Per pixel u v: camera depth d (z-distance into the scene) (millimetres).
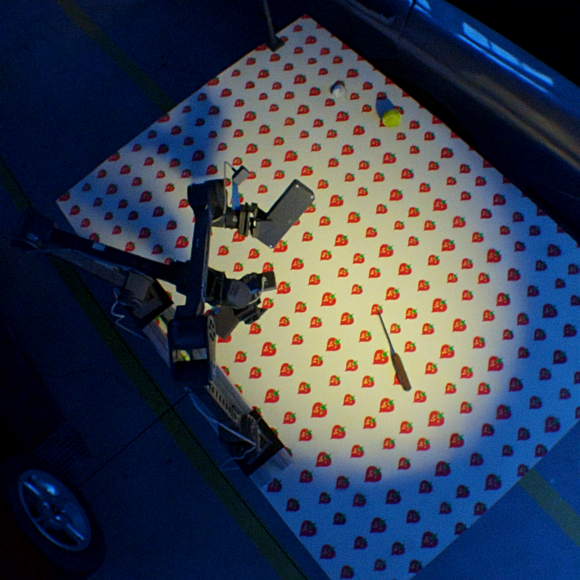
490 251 1564
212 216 1231
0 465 1805
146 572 2041
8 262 2643
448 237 1598
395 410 1450
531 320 1477
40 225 1117
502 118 1595
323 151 1761
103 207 1812
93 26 3152
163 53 2972
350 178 1712
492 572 1865
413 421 1433
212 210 1244
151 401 2288
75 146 2832
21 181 2810
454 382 1452
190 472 2161
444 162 1685
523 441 1370
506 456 1364
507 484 1339
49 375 2397
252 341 1576
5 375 2315
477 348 1474
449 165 1679
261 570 1989
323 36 1934
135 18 3115
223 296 1169
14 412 2248
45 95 3007
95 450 2246
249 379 1538
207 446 2189
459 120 1855
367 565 1321
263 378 1534
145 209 1784
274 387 1520
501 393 1422
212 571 2011
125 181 1835
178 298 1656
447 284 1550
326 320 1566
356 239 1638
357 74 1851
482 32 1506
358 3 1745
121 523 2123
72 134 2866
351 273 1604
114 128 2832
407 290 1561
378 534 1345
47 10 3286
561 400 1390
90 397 2333
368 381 1488
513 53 1462
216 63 2884
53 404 2271
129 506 2144
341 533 1359
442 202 1639
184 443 2206
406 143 1728
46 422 2212
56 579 1548
